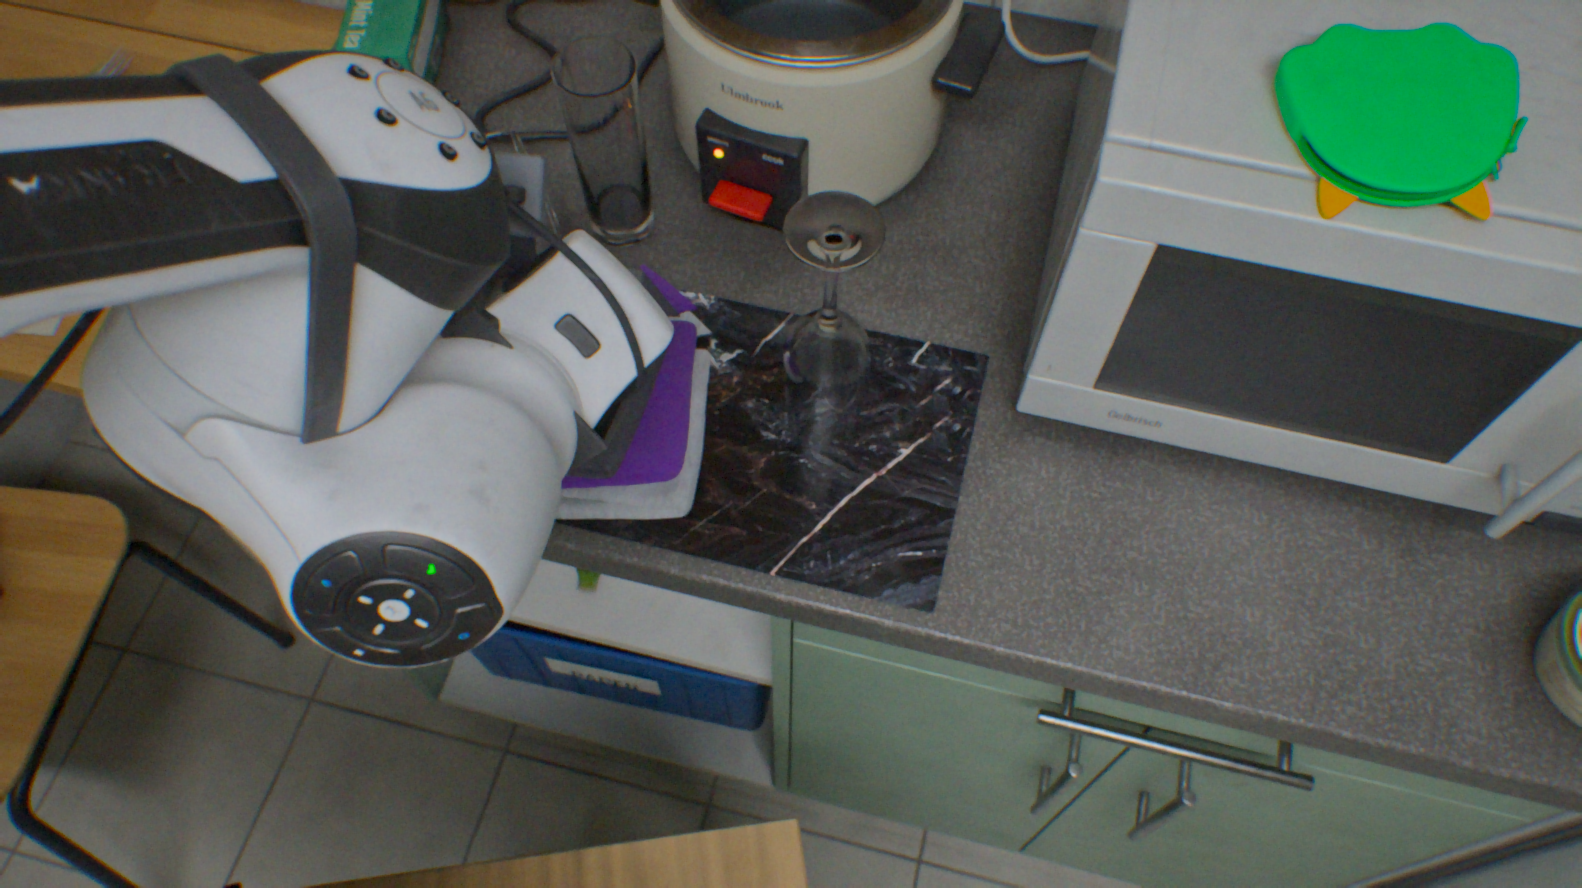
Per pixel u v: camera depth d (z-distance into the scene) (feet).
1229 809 3.523
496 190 1.302
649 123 3.227
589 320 1.649
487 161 1.299
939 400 2.804
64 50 4.080
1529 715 2.451
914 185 3.127
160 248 0.975
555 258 1.611
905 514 2.659
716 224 3.060
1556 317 2.041
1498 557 2.622
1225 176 2.029
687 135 2.966
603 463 2.571
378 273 1.202
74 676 4.061
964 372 2.842
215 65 1.109
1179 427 2.626
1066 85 3.306
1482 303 2.056
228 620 5.682
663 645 3.748
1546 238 1.969
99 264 0.935
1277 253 2.075
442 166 1.224
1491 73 1.997
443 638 1.358
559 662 4.564
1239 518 2.664
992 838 4.679
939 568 2.596
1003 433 2.766
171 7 4.185
